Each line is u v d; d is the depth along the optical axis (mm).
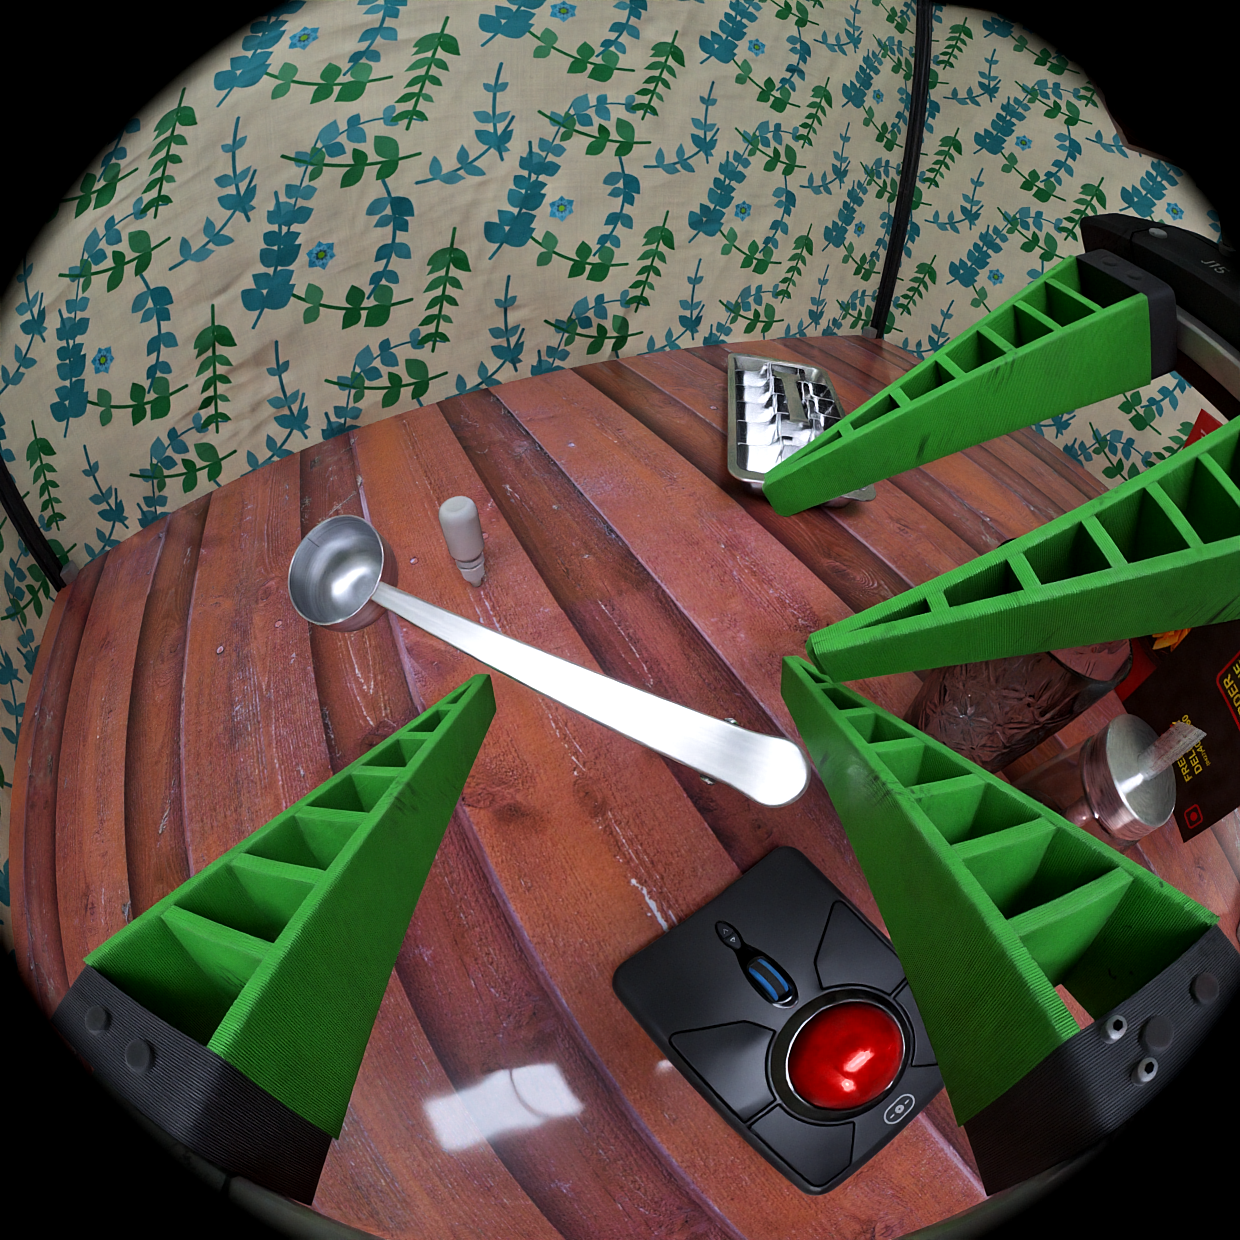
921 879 51
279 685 260
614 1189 109
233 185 214
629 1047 156
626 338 557
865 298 681
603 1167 117
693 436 446
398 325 411
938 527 378
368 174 283
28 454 212
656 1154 122
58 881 138
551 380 525
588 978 176
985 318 81
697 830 221
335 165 259
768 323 638
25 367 161
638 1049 155
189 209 202
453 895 195
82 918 131
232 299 293
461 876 201
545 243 424
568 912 194
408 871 69
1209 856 166
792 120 397
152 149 127
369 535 133
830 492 102
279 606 300
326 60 166
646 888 203
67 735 208
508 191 362
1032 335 77
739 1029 144
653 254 487
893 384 91
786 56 316
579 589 317
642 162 392
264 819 206
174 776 211
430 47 205
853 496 347
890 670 75
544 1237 88
